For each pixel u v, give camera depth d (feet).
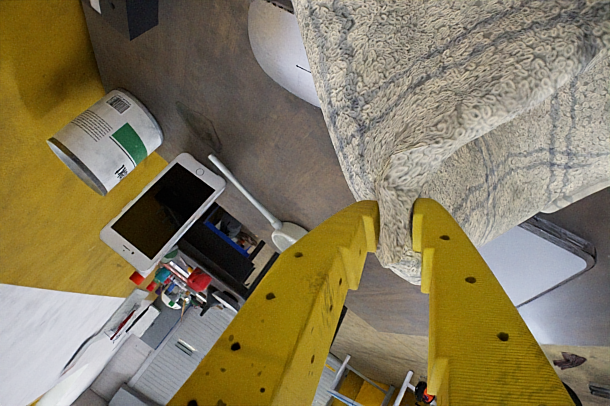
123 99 1.206
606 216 0.508
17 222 1.522
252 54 0.713
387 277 1.223
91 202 2.212
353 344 15.836
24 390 3.860
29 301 2.289
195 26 0.736
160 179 1.293
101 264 3.473
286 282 0.173
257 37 0.600
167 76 0.983
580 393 6.685
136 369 17.054
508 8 0.173
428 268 0.182
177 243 3.804
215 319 19.505
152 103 1.194
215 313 19.607
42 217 1.729
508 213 0.458
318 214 1.141
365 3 0.233
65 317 3.516
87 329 5.211
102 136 1.141
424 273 0.186
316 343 0.166
